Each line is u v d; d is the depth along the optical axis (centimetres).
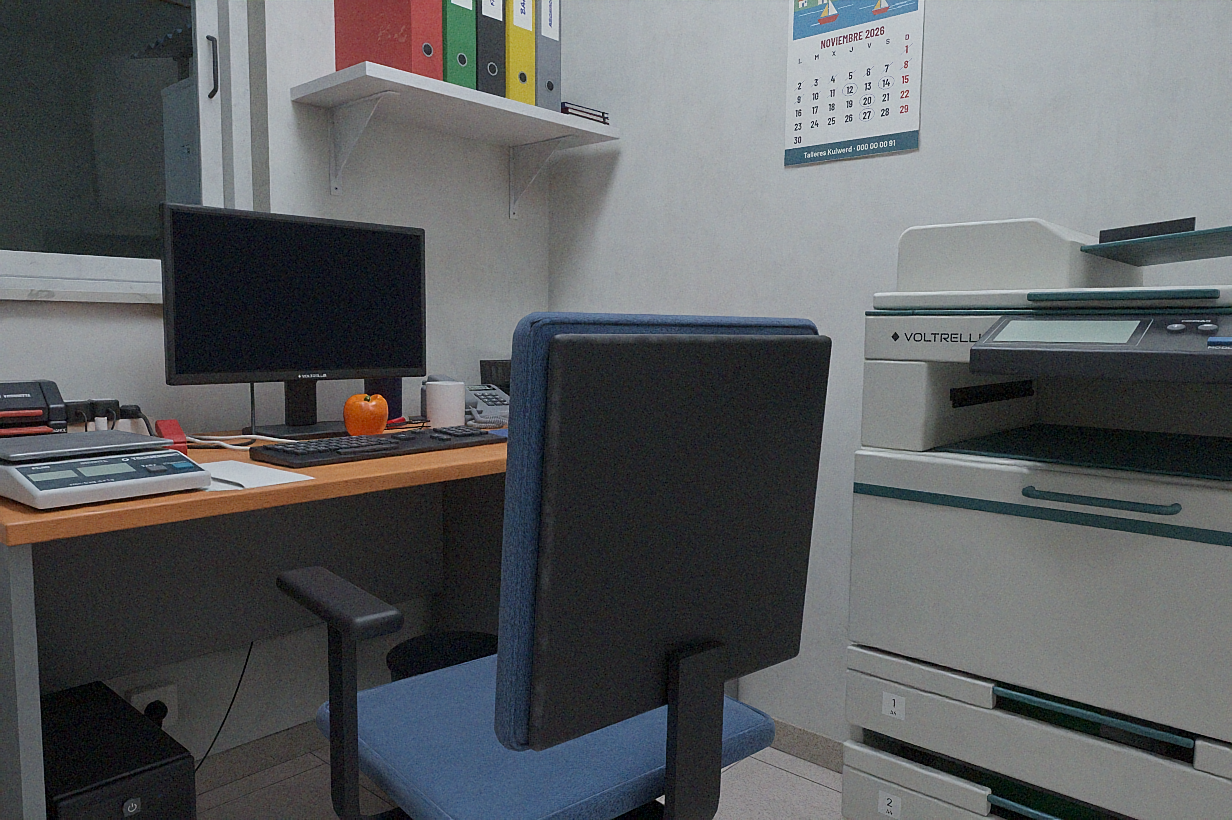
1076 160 152.0
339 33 188.5
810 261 187.7
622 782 98.4
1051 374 89.2
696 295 208.6
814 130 184.6
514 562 80.8
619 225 223.5
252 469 124.2
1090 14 149.1
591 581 83.1
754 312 198.0
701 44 203.0
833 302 184.7
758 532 98.2
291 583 99.8
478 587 200.7
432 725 107.4
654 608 89.3
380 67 166.3
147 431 157.7
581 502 80.6
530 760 100.3
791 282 191.1
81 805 110.8
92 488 100.4
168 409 169.7
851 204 180.6
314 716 197.9
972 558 103.2
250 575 173.0
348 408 158.3
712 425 90.3
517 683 83.2
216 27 183.2
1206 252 115.8
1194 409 126.6
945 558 105.4
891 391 110.7
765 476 97.3
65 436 118.4
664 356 84.3
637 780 98.9
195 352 153.1
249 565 172.7
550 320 78.6
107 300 158.5
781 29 188.8
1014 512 99.5
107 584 153.6
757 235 196.2
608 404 80.8
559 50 200.8
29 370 152.0
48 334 153.7
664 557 89.0
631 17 216.5
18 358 150.6
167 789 118.6
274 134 181.5
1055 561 97.0
